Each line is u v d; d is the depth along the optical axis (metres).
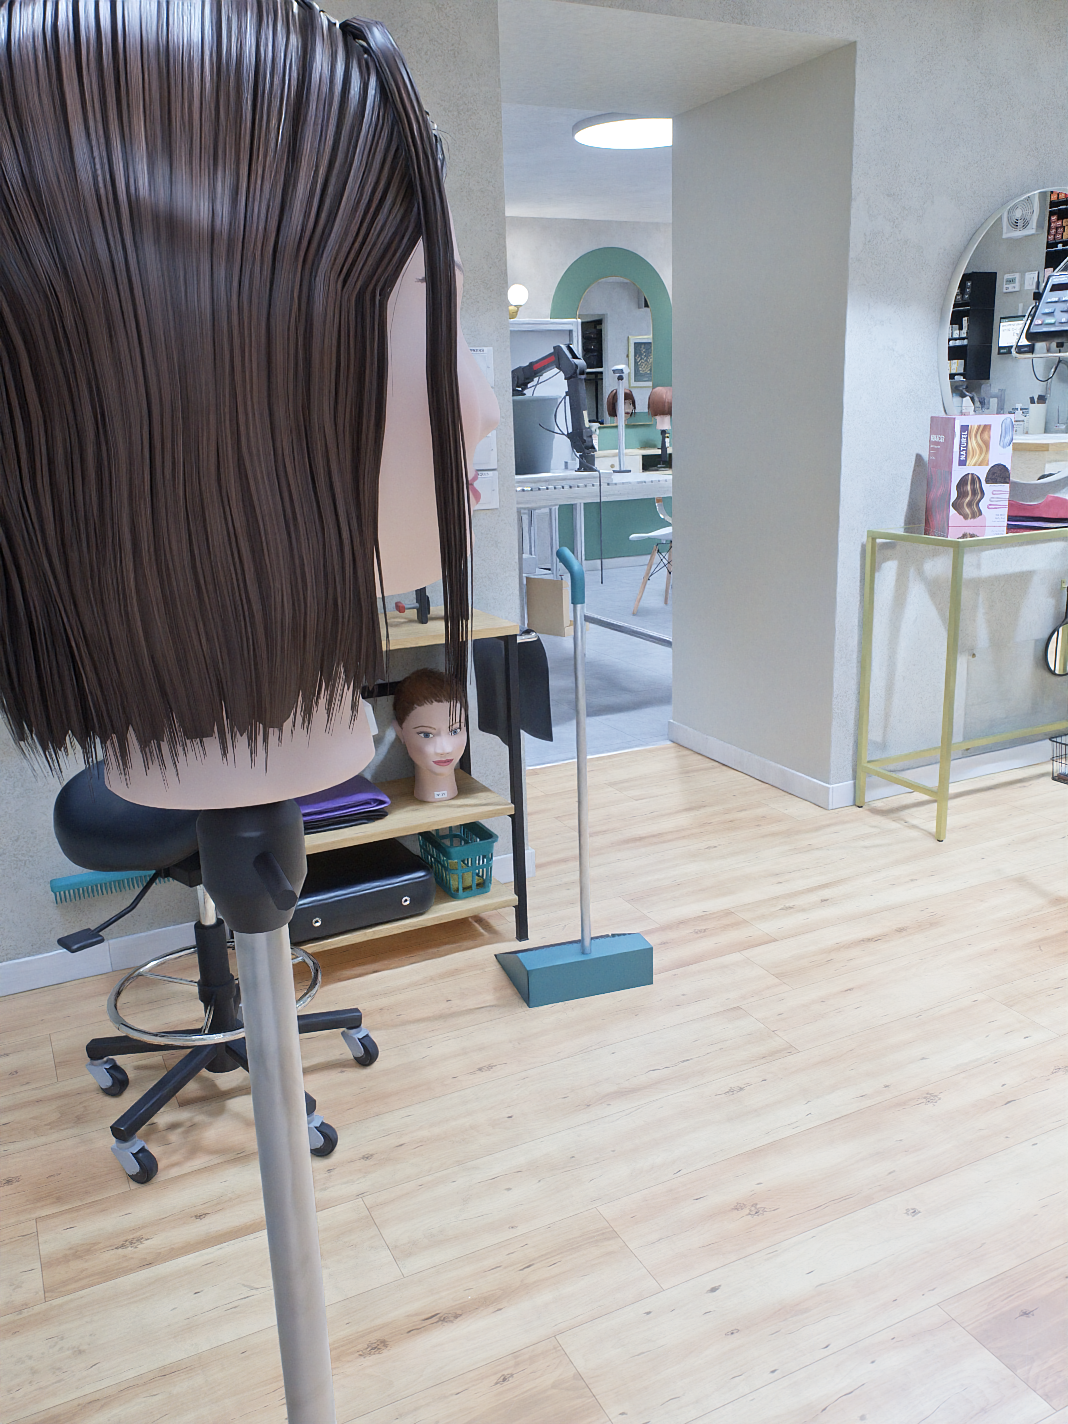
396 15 2.355
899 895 2.780
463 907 2.530
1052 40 3.106
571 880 2.929
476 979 2.442
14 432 0.348
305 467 0.360
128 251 0.323
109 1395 1.436
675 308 3.694
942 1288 1.563
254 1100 0.494
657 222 7.836
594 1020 2.266
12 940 2.427
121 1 0.336
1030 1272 1.586
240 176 0.329
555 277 7.601
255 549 0.356
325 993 2.404
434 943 2.611
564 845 3.160
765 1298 1.556
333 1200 1.776
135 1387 1.447
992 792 3.463
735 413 3.494
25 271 0.327
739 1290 1.571
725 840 3.158
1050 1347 1.462
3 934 2.416
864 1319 1.516
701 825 3.274
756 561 3.507
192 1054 1.956
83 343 0.337
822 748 3.356
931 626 3.388
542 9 2.542
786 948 2.534
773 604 3.464
